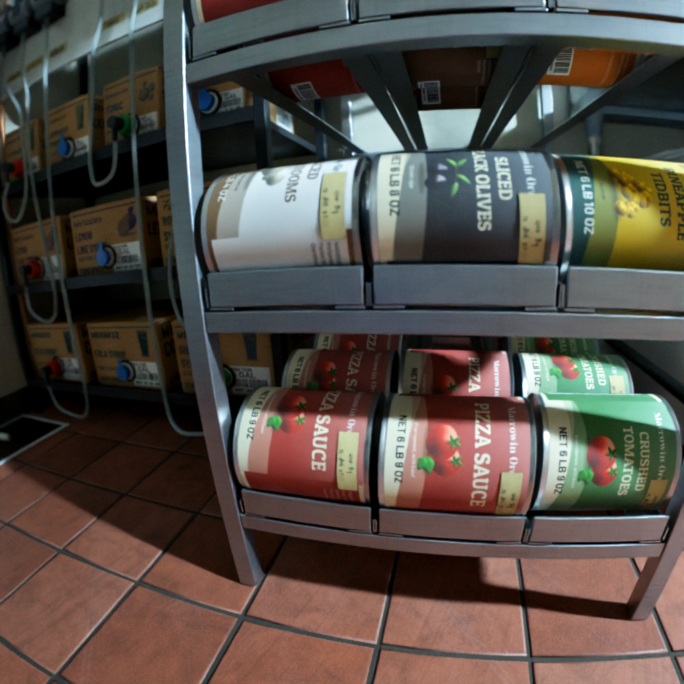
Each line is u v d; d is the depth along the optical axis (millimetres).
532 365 576
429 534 462
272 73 515
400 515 464
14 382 1209
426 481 435
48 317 1357
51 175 942
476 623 483
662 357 760
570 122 685
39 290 1075
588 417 420
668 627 397
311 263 407
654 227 315
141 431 1123
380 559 629
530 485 404
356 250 387
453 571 587
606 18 256
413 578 582
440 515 450
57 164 926
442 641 462
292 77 518
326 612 526
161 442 1058
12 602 486
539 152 347
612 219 325
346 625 502
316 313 415
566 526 413
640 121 894
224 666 434
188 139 394
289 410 503
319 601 547
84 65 1274
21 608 479
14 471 885
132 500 795
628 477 387
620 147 974
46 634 443
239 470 503
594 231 334
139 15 782
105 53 1278
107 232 984
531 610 488
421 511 458
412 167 362
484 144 1007
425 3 295
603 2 252
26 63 900
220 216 409
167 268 925
